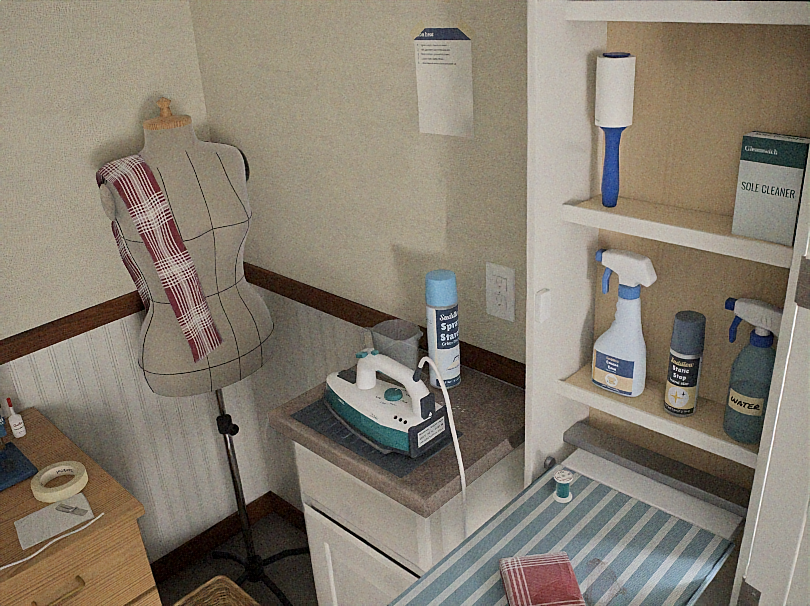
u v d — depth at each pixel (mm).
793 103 973
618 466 1288
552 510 1196
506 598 1025
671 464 1247
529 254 1137
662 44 1071
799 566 955
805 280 835
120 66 1802
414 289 1658
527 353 1211
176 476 2239
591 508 1194
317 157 1738
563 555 1069
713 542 1104
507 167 1360
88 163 1806
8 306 1748
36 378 1843
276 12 1662
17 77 1635
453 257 1538
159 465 2183
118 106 1825
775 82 980
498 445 1344
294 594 2212
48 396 1878
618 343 1213
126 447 2085
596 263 1284
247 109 1869
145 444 2130
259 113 1839
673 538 1118
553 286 1195
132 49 1813
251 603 1928
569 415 1355
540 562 1057
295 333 2075
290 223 1908
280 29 1672
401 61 1451
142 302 1998
